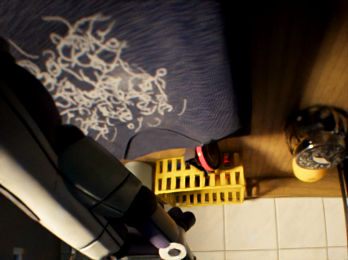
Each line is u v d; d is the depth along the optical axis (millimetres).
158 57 110
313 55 137
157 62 115
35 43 67
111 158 70
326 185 476
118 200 75
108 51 95
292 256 490
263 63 158
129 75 124
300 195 486
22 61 76
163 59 113
